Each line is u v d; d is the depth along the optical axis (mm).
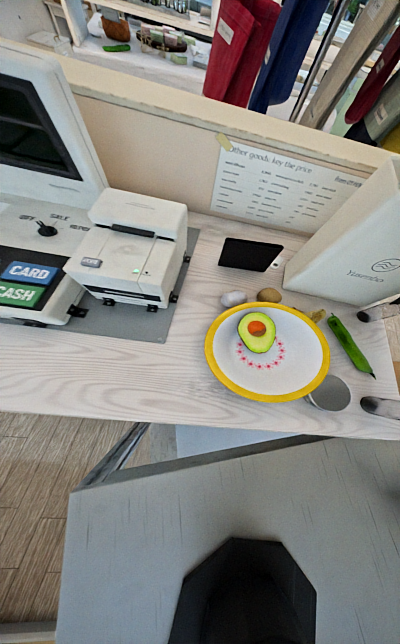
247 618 232
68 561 264
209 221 476
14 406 265
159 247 285
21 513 828
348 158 337
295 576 291
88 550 271
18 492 852
